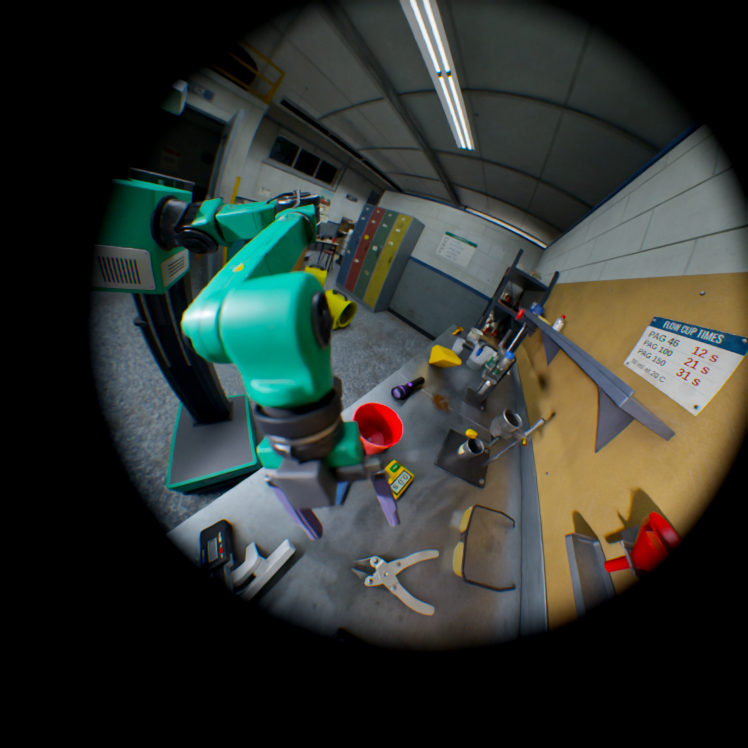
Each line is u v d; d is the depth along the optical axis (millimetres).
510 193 3097
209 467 225
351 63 772
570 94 540
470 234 2542
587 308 526
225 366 749
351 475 84
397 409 445
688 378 87
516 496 265
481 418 541
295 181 3146
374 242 2729
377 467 99
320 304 97
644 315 227
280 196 197
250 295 65
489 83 817
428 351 839
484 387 747
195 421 293
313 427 73
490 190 3455
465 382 725
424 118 1740
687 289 121
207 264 872
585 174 1315
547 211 2861
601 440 185
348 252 2995
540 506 200
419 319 3113
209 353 56
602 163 982
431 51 471
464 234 2580
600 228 625
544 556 98
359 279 2961
